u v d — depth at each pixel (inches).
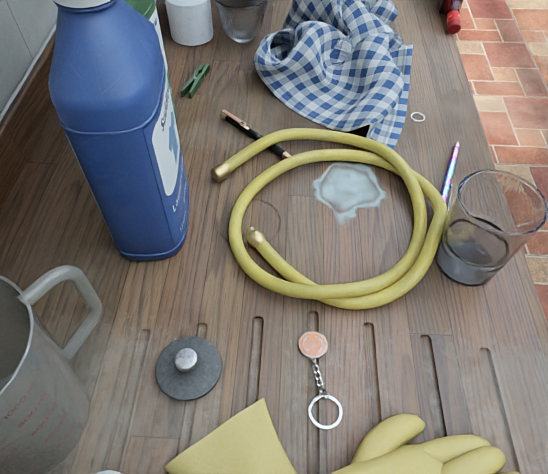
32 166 23.24
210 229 21.03
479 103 83.75
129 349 17.62
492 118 81.33
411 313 18.64
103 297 18.92
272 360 17.41
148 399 16.52
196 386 16.30
